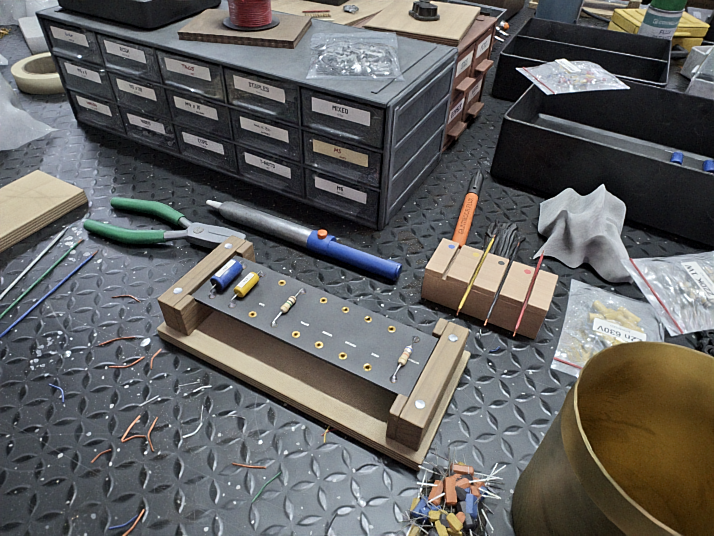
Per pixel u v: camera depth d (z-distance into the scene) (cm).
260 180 55.2
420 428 29.4
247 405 34.9
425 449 31.5
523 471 31.4
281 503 30.0
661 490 30.2
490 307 38.1
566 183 53.1
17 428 33.2
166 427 33.5
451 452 32.6
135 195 53.4
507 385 36.6
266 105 47.9
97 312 40.9
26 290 42.3
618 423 29.8
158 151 60.3
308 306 36.7
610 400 28.4
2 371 36.5
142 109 58.0
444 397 34.3
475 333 40.2
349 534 28.8
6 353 37.7
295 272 45.0
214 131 53.8
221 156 55.7
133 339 38.9
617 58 72.1
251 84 46.9
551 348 39.3
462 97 61.2
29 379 36.0
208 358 36.8
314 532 28.8
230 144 55.0
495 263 41.2
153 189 54.3
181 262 45.7
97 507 29.6
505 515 29.8
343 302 37.1
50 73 77.0
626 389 27.6
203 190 54.4
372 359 33.3
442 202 53.7
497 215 52.2
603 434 30.9
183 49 48.7
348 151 45.9
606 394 28.0
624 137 64.6
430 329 40.4
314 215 51.5
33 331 39.3
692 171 45.8
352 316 36.1
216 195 53.7
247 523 29.1
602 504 20.6
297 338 34.5
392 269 43.3
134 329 39.7
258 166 53.3
